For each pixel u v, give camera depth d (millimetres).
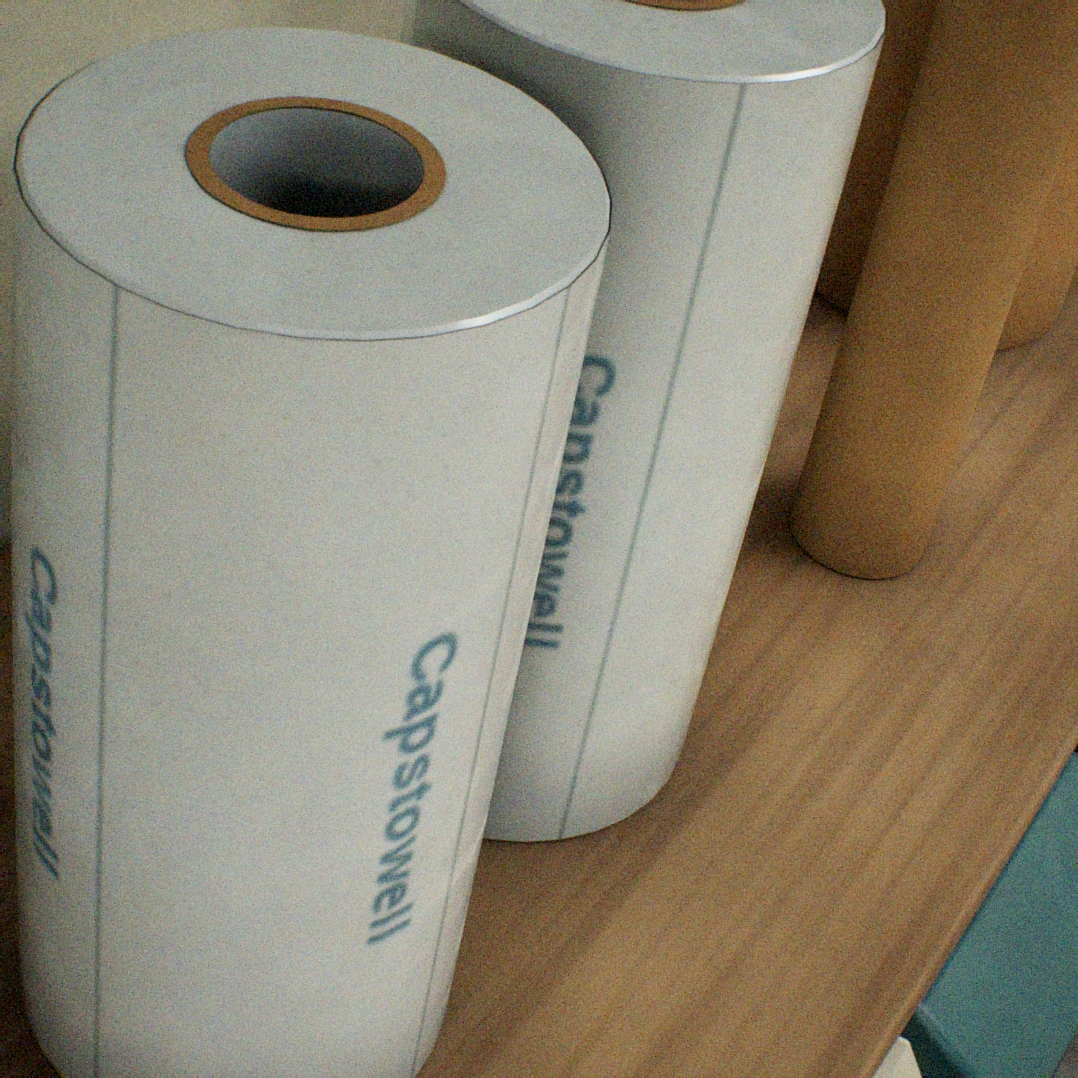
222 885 428
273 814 414
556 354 374
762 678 652
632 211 453
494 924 560
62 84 391
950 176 602
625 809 593
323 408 350
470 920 560
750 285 476
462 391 359
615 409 487
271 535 367
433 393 355
